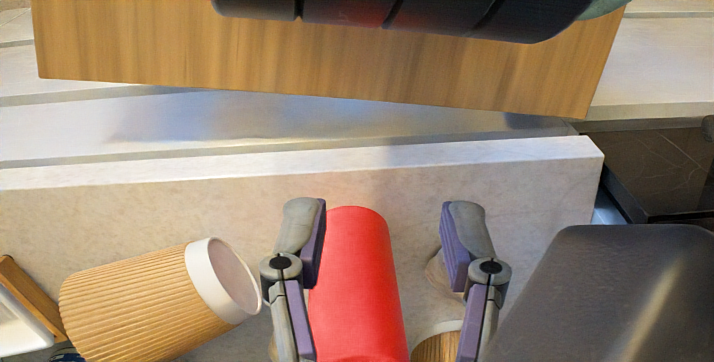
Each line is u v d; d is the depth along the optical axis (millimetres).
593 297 52
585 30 428
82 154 500
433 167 431
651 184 412
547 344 54
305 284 184
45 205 440
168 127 539
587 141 451
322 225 196
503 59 441
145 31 418
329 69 441
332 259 393
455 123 516
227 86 446
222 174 433
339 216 435
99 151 503
